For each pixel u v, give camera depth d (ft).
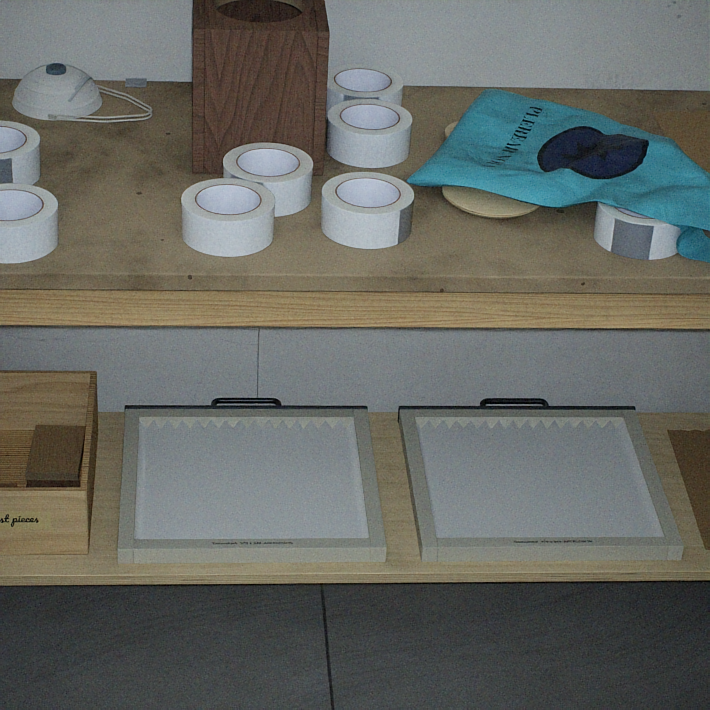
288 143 7.735
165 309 7.307
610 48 8.680
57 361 9.382
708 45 8.709
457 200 7.606
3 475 8.715
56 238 7.167
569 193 7.491
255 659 8.909
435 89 8.659
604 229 7.372
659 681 8.924
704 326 7.540
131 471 8.695
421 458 8.907
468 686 8.824
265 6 8.320
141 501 8.592
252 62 7.527
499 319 7.448
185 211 7.187
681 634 9.230
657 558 8.459
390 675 8.861
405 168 7.931
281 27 7.494
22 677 8.717
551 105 8.117
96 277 7.037
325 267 7.157
